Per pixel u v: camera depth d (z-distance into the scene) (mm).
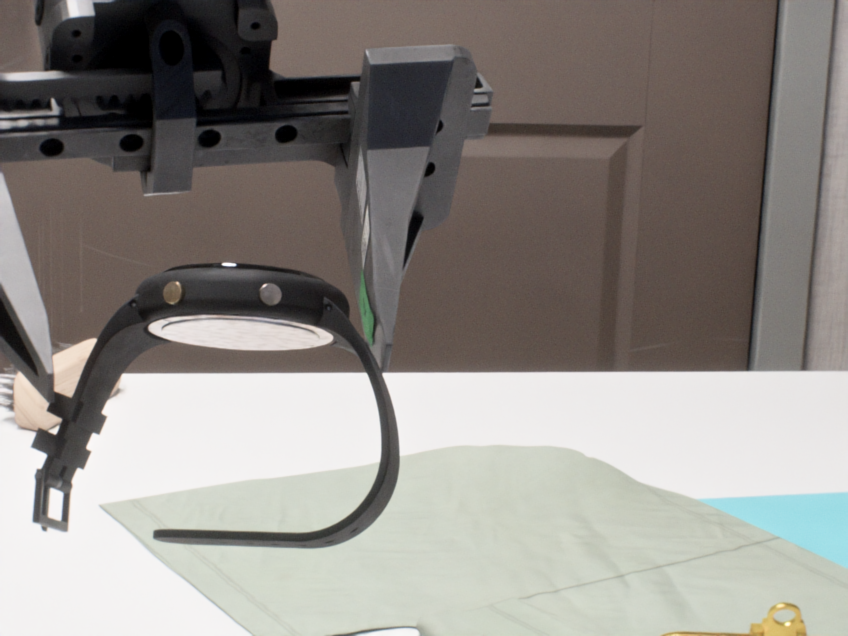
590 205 1771
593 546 1097
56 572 1045
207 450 1240
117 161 525
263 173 1729
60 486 469
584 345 1805
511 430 1300
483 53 1725
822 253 1807
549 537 1108
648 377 1427
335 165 545
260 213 1738
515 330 1793
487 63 1728
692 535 1119
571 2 1723
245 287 447
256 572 1049
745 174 1781
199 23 513
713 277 1803
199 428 1280
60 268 1730
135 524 1109
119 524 1114
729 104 1763
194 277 449
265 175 1730
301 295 451
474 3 1713
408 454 1225
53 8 502
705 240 1793
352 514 449
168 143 507
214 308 447
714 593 1040
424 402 1351
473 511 1142
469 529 1115
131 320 460
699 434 1306
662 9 1734
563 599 1025
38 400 1250
